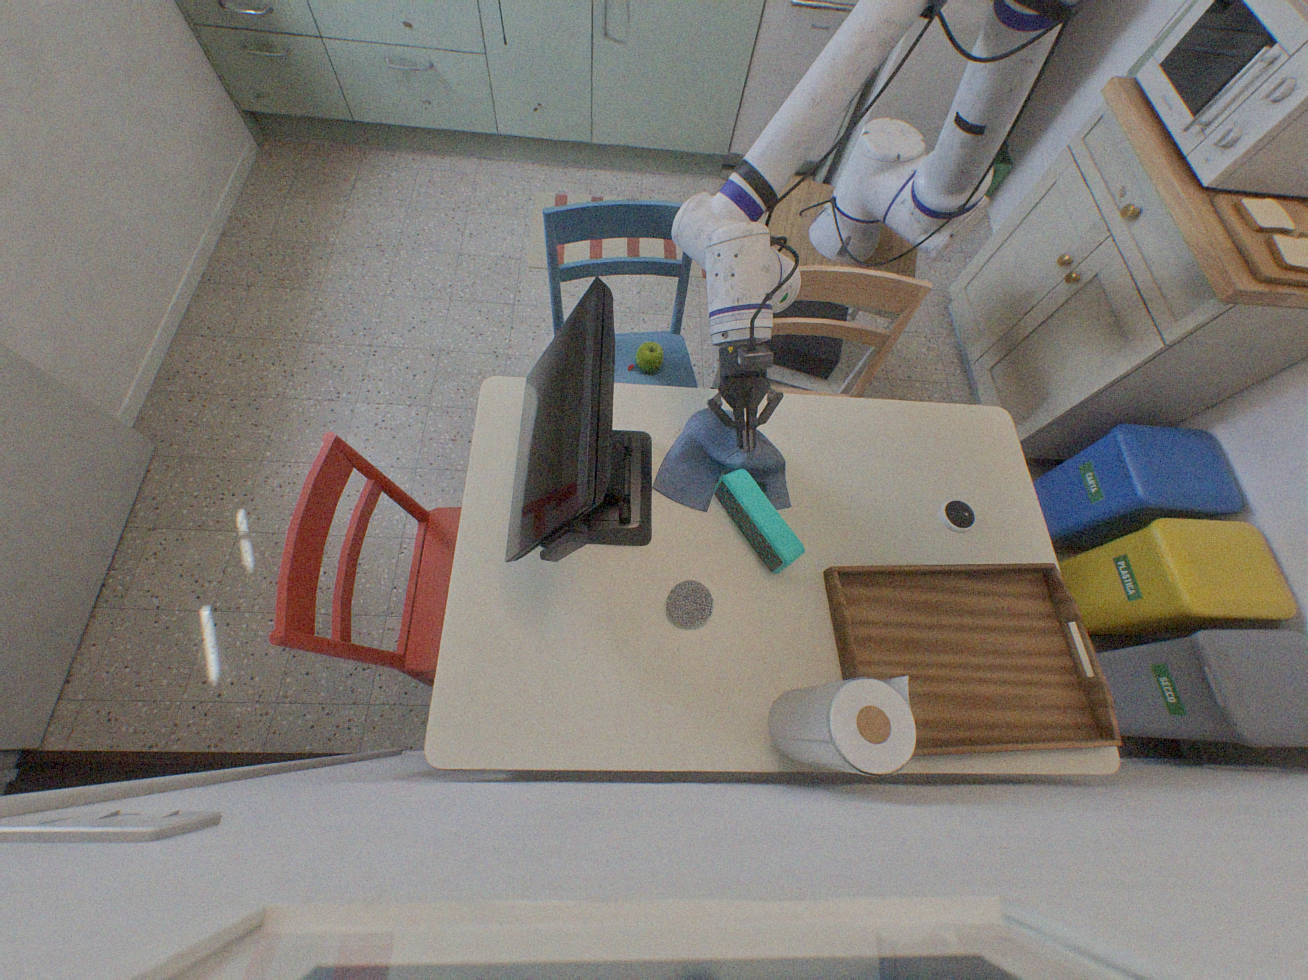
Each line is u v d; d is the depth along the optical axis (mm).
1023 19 771
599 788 706
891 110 2062
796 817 500
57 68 1448
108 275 1622
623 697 807
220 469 1684
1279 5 1121
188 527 1603
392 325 1963
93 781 1329
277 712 1425
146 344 1767
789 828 444
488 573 866
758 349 762
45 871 290
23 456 1296
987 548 961
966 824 475
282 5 1824
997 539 970
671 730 794
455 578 858
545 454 744
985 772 808
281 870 298
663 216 1215
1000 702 844
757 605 882
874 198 1300
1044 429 1680
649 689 815
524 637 830
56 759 1341
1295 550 1354
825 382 1839
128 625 1480
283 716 1422
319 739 1408
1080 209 1564
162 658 1454
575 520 652
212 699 1424
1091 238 1524
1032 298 1726
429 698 1470
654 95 2068
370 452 1751
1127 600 1466
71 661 1422
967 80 913
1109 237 1469
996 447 1052
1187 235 1244
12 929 210
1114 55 1908
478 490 923
